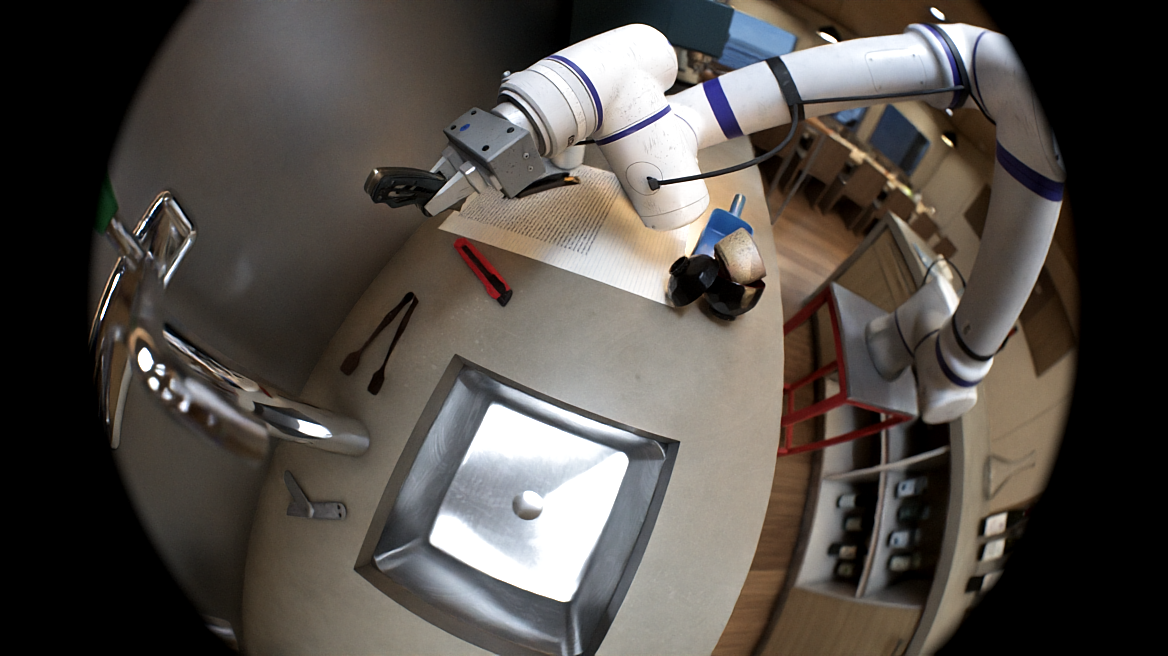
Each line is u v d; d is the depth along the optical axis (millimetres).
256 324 185
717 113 305
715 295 350
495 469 452
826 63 177
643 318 388
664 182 277
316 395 272
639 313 392
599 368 344
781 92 238
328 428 191
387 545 233
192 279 87
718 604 179
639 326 381
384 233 376
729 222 470
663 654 141
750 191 617
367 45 183
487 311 374
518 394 380
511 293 386
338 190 262
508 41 416
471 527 384
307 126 175
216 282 120
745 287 321
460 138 216
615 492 447
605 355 354
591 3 466
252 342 180
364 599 137
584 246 451
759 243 506
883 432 666
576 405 317
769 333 391
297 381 260
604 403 321
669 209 312
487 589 282
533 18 431
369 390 273
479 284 397
